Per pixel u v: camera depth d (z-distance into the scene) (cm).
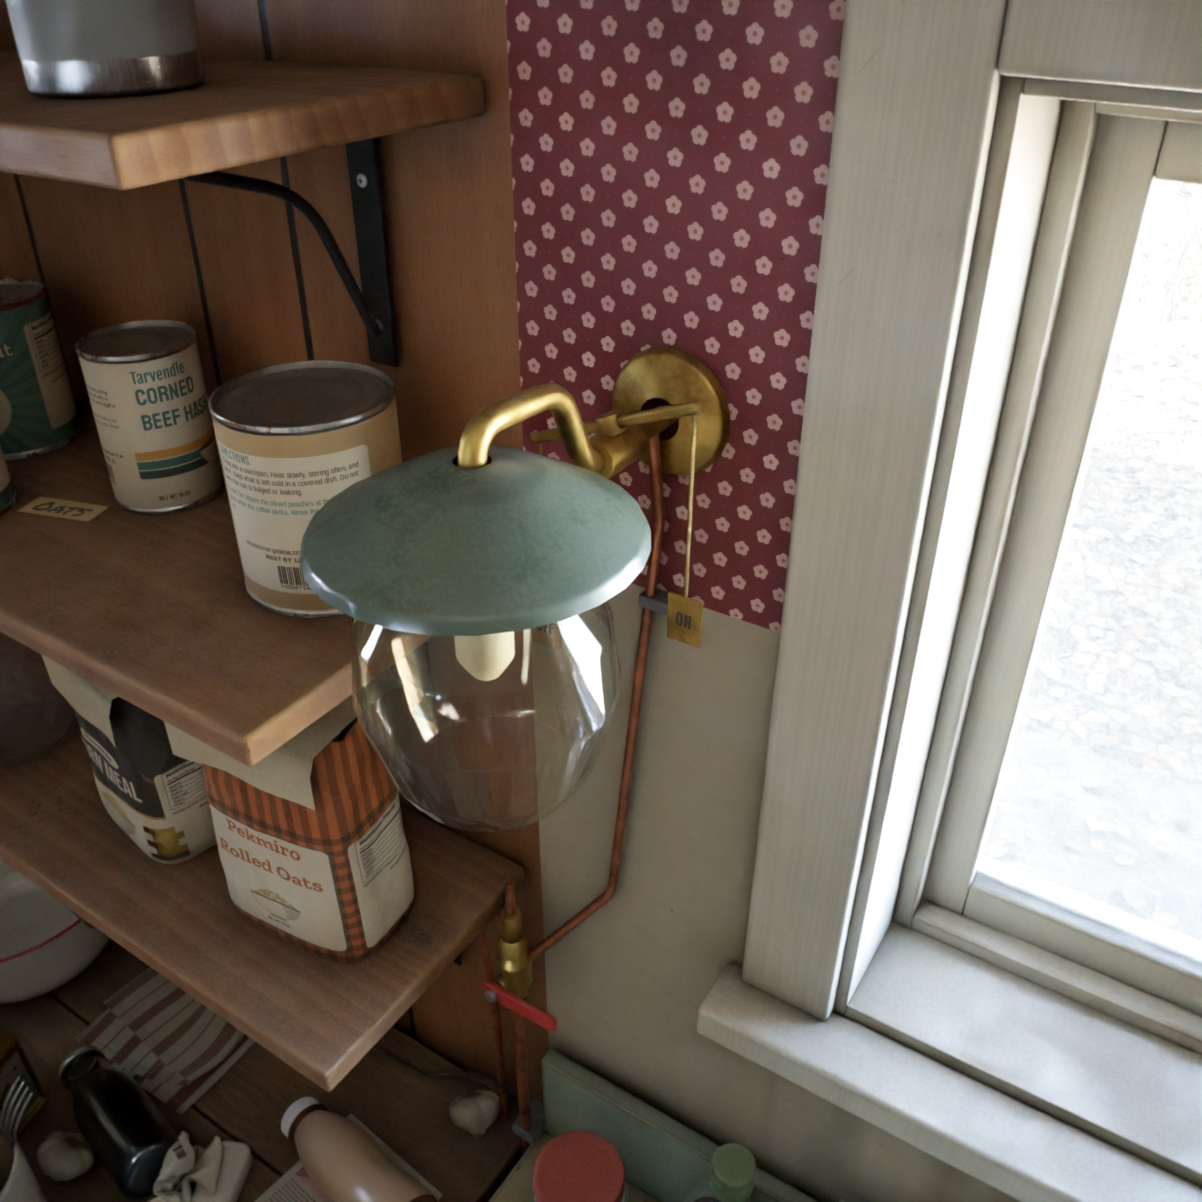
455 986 99.5
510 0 51.1
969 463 52.6
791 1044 69.1
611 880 76.7
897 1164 75.5
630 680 67.9
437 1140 98.8
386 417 59.0
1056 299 52.4
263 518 58.7
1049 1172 61.6
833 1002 70.6
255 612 62.2
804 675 58.1
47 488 76.0
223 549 68.5
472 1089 103.3
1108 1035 68.4
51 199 78.8
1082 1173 61.5
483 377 63.1
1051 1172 61.6
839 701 57.6
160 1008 110.1
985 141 41.5
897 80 41.9
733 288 51.6
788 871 65.7
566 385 60.0
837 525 52.7
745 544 58.2
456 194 58.1
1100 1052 67.4
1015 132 41.9
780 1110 80.2
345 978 73.8
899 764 60.4
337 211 63.5
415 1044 107.5
